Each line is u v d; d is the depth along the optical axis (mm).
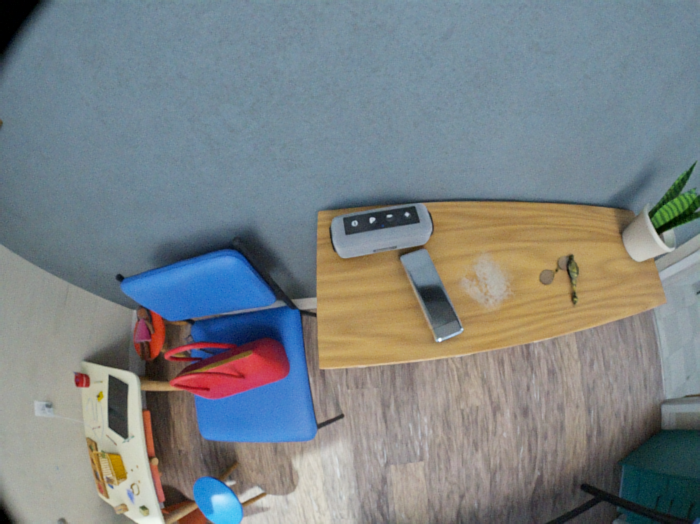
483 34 190
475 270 443
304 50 203
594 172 416
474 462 955
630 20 92
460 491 902
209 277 451
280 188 433
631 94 209
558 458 925
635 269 449
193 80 192
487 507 858
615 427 946
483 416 1035
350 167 409
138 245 495
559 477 882
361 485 921
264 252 657
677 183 282
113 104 156
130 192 323
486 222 479
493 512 843
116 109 166
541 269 445
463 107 302
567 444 949
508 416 1029
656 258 1068
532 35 177
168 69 161
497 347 396
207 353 682
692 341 1078
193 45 148
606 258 457
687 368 1005
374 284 433
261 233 567
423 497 897
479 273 441
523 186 480
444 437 1005
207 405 626
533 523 788
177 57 152
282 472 928
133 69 131
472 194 507
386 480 932
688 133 218
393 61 232
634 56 142
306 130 321
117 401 546
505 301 423
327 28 181
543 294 427
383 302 422
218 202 432
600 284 434
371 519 852
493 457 959
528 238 468
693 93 128
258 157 351
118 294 794
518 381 1087
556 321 409
